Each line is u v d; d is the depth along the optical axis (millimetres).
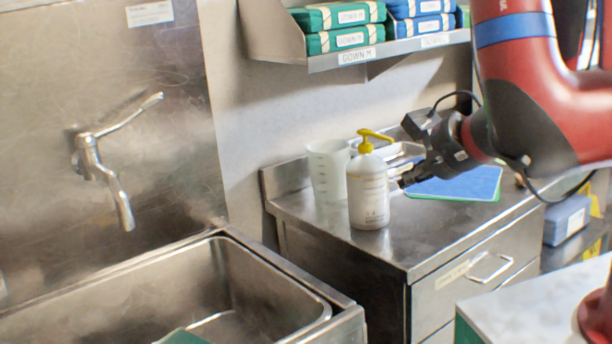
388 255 1061
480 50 647
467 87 1842
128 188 1076
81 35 942
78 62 951
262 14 1144
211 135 1170
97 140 1011
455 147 840
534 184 1317
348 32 1136
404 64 1614
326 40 1102
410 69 1636
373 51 1165
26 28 875
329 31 1114
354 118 1535
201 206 1196
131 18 995
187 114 1122
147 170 1094
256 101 1316
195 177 1169
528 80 602
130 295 1105
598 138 601
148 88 1053
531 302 809
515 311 793
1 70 865
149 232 1128
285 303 1043
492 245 1179
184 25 1068
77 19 930
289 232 1358
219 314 1265
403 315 1063
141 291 1120
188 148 1142
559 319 758
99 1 947
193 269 1192
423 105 1713
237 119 1294
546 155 608
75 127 977
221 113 1263
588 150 606
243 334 1185
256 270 1108
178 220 1167
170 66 1072
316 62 1075
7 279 951
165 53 1058
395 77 1602
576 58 794
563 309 779
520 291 842
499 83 624
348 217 1245
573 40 771
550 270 1537
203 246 1195
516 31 603
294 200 1368
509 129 624
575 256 1598
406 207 1266
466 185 1343
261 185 1386
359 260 1143
